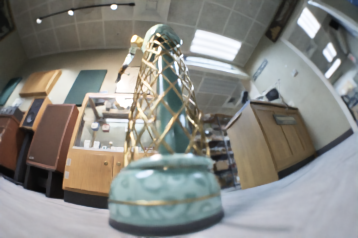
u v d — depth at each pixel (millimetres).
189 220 230
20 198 210
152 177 290
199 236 189
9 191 205
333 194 83
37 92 1314
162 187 270
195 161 338
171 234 204
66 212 307
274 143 1073
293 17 1263
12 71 1386
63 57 2009
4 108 692
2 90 1139
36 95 1353
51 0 1098
